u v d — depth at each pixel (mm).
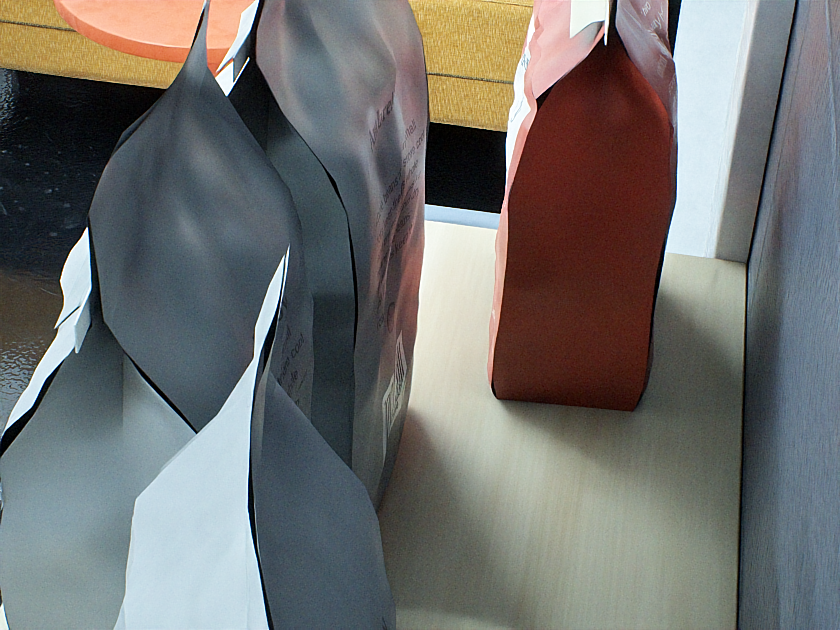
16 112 3314
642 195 865
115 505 592
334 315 724
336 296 718
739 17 2651
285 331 663
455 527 862
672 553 855
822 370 646
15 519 591
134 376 567
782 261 848
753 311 972
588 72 845
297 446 519
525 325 911
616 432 923
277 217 657
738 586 842
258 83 688
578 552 852
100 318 556
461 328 986
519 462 901
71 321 583
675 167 877
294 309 676
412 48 797
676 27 3618
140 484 586
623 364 919
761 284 945
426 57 2882
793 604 637
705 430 928
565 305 906
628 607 825
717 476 900
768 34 968
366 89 733
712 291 1025
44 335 2796
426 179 3203
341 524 520
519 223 878
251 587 409
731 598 833
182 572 493
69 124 3290
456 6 2830
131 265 560
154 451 578
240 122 663
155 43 2367
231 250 622
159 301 570
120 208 540
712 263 1047
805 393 687
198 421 560
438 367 958
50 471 582
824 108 755
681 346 983
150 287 567
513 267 892
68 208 3075
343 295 716
